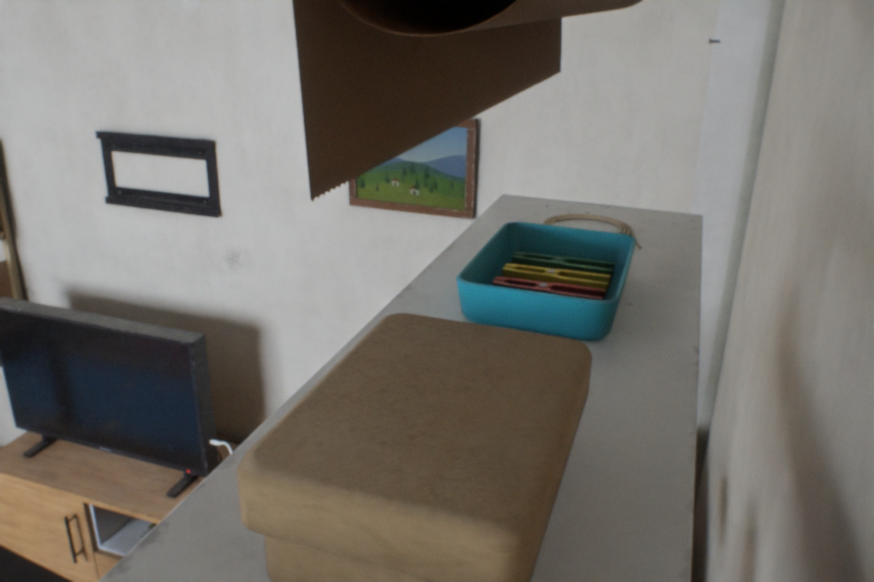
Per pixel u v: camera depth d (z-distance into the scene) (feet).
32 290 8.171
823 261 2.482
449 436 0.831
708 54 5.159
